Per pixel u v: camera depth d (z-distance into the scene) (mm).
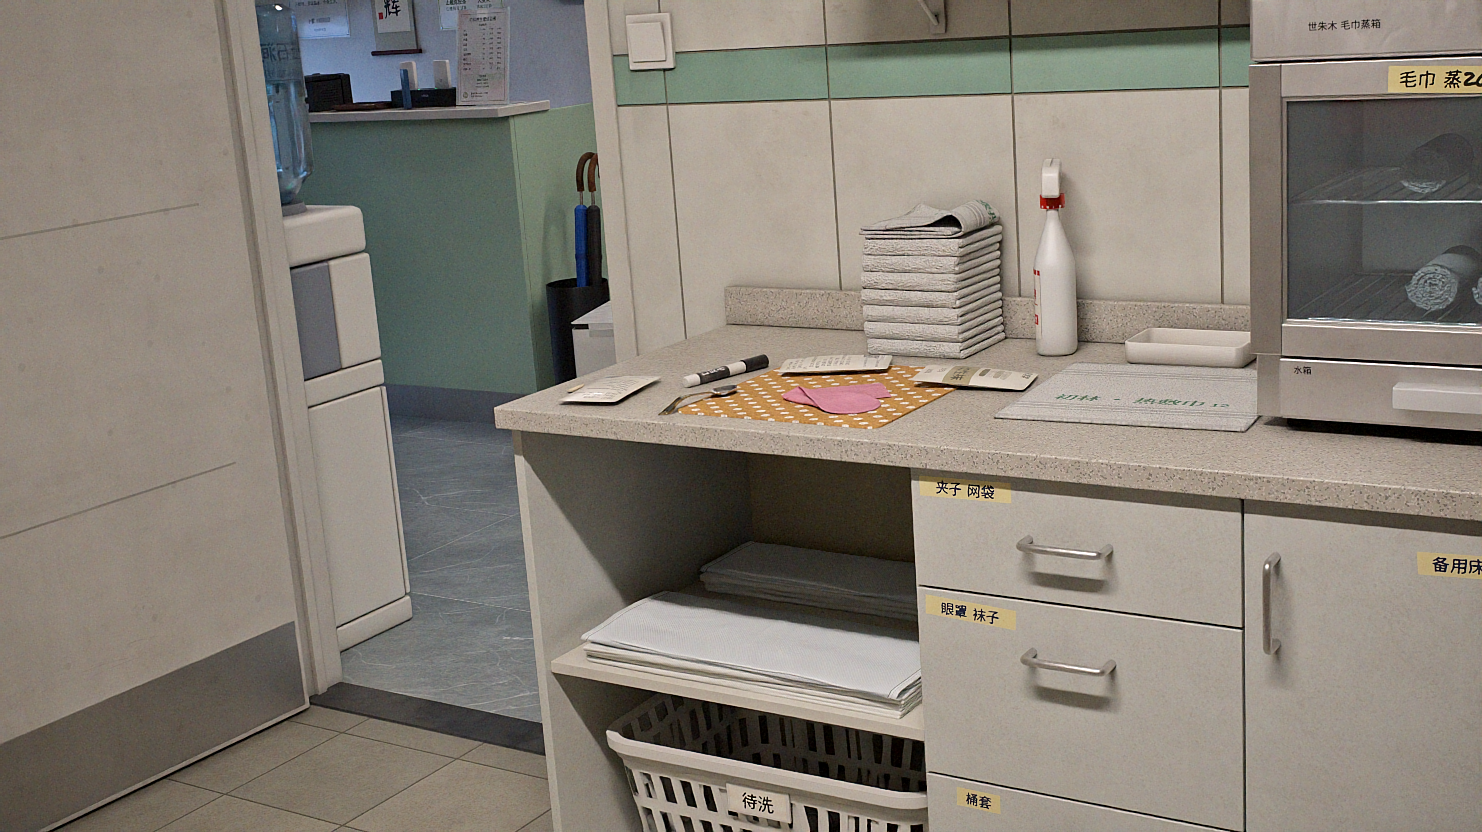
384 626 4110
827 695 2323
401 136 5980
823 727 2997
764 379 2472
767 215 2834
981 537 2089
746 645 2453
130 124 3233
